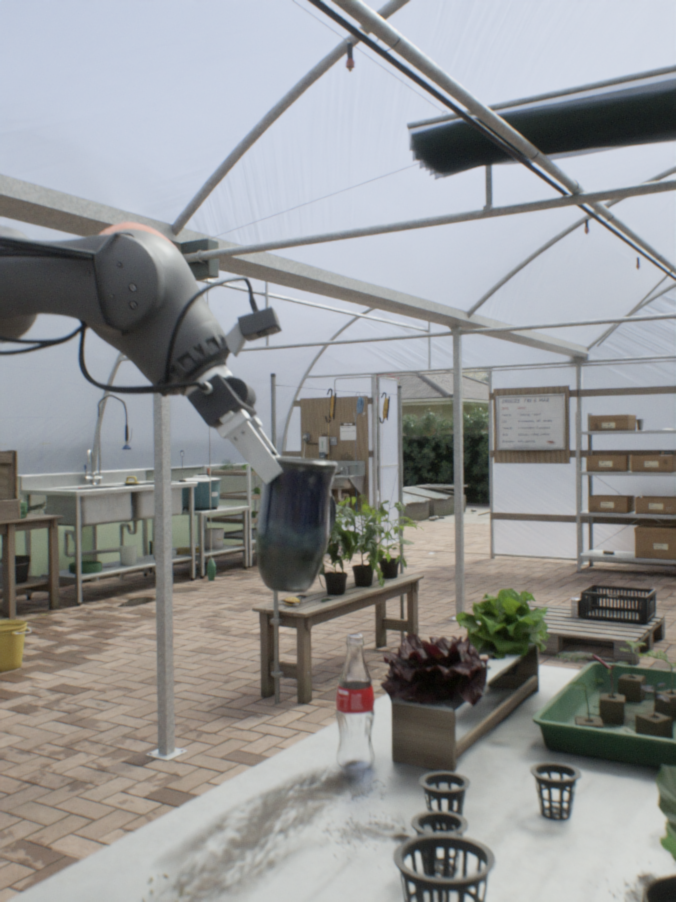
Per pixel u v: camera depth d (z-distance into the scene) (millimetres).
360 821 1007
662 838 649
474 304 6055
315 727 3906
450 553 9635
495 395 9092
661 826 985
